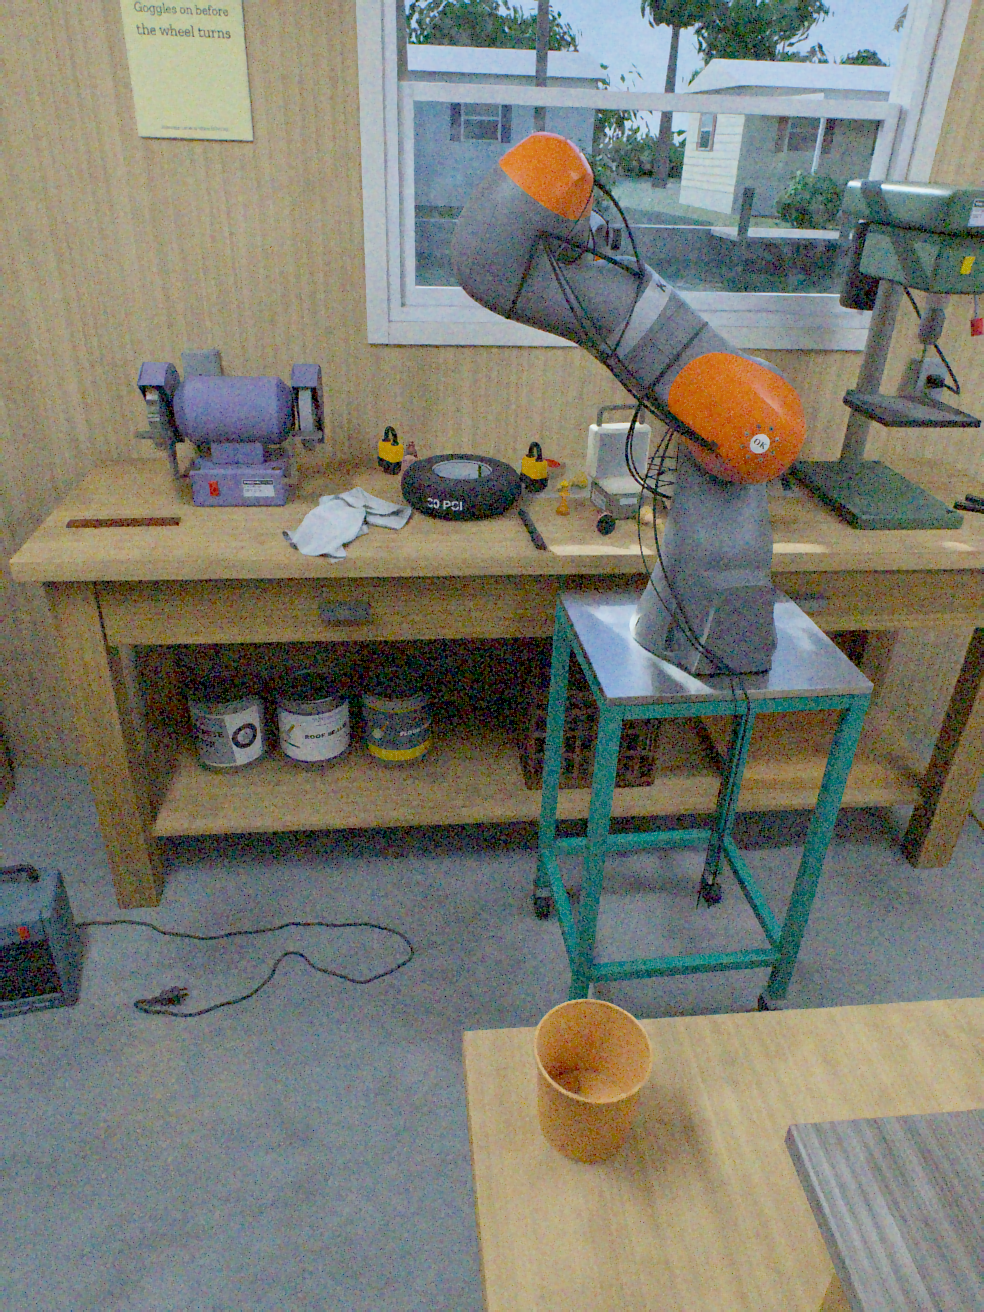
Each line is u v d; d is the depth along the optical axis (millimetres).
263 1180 1487
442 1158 1529
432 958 1902
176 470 1727
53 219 1798
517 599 1716
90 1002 1779
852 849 2243
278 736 2276
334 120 1763
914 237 1662
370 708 2116
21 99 1696
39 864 2107
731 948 1952
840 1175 476
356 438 2075
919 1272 436
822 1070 765
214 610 1663
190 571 1576
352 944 1928
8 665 2270
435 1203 1464
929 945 1977
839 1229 452
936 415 1735
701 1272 624
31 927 1654
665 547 1421
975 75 1837
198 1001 1789
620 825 2294
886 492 1902
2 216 1786
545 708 2373
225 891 2051
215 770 2133
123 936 1927
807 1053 779
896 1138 495
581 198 1172
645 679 1376
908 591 1795
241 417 1718
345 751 2190
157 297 1887
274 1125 1570
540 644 2274
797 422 1232
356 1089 1635
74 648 1670
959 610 1830
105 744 1780
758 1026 802
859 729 1424
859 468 2015
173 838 2199
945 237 1579
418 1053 1703
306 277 1897
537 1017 1782
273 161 1787
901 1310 421
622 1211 659
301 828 1996
